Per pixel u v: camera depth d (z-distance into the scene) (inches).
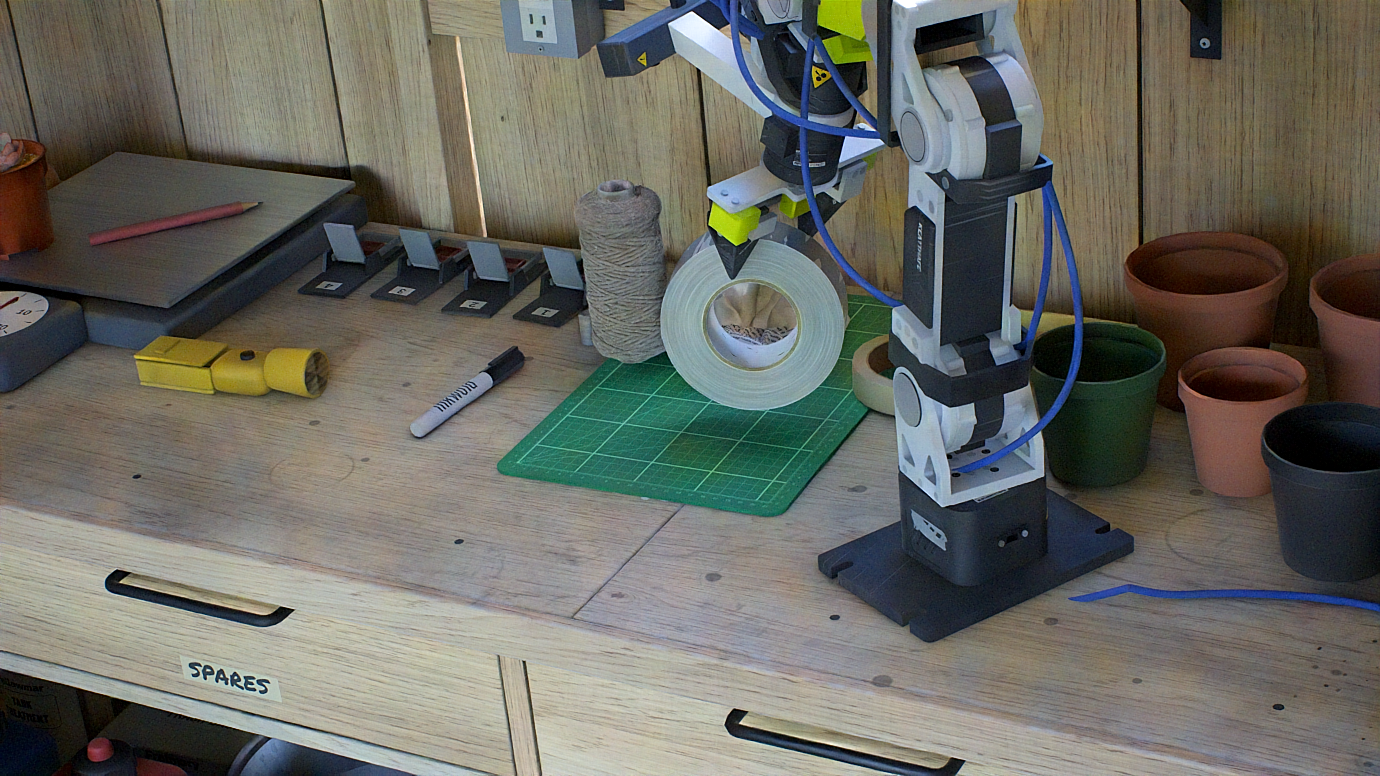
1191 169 77.65
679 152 86.71
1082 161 79.35
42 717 105.59
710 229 70.22
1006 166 59.36
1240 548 66.11
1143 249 73.96
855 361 75.63
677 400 76.61
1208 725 59.11
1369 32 72.96
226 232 87.87
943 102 59.00
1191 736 58.78
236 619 73.03
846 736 65.50
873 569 66.17
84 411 80.10
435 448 75.54
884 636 63.88
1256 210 77.21
